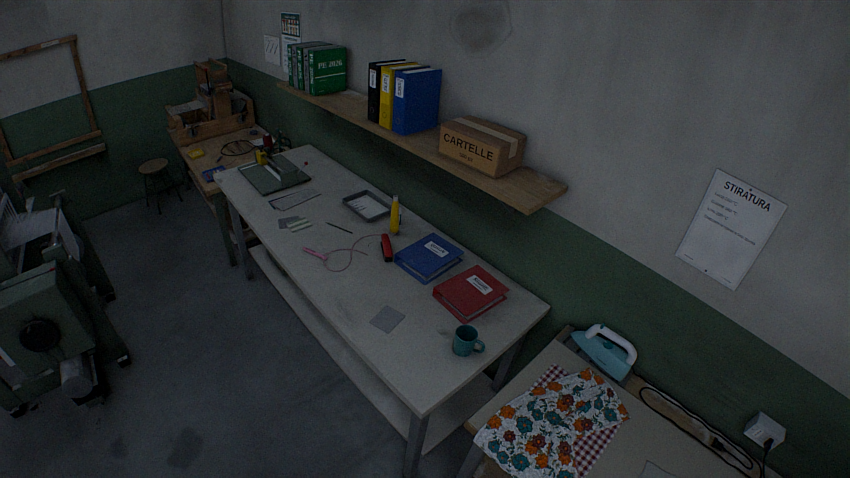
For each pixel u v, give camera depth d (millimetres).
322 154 2571
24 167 2602
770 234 798
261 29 2708
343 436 1905
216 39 3396
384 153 2065
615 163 1125
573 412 1146
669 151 971
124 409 1816
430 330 1419
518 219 1532
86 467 1484
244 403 1995
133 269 2778
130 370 2036
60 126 2710
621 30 938
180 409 1893
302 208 2024
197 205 3598
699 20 760
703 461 972
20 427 1539
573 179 1270
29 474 1350
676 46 837
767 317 859
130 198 3556
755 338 903
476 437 1121
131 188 3517
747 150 789
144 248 3004
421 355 1324
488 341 1388
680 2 776
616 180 1143
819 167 649
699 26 767
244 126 3340
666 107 930
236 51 3290
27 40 2162
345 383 2182
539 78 1218
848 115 557
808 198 693
